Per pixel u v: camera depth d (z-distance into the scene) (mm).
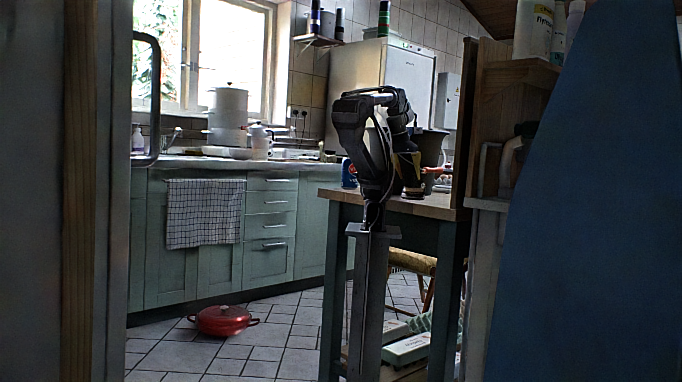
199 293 2649
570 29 1436
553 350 1058
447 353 1422
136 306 2408
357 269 1398
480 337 1331
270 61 3714
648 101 977
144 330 2462
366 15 4169
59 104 406
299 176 3063
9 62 379
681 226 918
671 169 938
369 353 1416
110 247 450
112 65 435
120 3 433
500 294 1156
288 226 3045
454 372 1612
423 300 3177
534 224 1114
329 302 1781
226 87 2962
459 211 1355
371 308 1404
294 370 2125
